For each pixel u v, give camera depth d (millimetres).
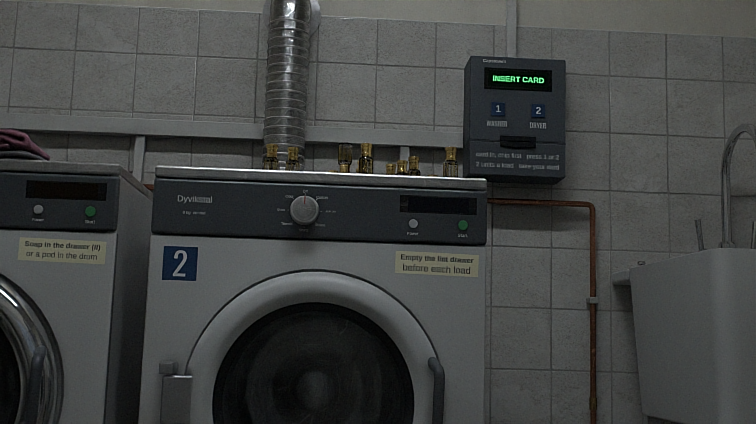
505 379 2177
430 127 2253
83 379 1510
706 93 2310
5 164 1550
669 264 1841
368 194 1580
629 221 2250
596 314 2213
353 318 1527
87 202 1548
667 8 2343
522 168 2143
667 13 2341
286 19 2116
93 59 2224
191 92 2228
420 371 1499
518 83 2170
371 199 1579
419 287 1566
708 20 2346
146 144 2203
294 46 2110
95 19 2239
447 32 2290
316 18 2260
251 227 1559
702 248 2180
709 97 2309
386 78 2263
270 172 1577
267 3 2259
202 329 1534
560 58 2299
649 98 2299
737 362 1612
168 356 1524
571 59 2300
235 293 1546
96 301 1529
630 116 2289
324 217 1569
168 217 1553
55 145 2189
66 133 2185
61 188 1547
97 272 1536
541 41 2302
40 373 1424
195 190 1562
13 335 1469
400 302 1563
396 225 1575
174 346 1527
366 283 1536
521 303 2205
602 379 2191
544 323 2201
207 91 2231
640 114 2291
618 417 2180
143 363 1520
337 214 1571
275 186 1572
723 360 1622
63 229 1543
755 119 2308
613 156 2271
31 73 2210
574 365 2192
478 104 2159
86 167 1558
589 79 2296
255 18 2264
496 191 2240
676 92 2305
